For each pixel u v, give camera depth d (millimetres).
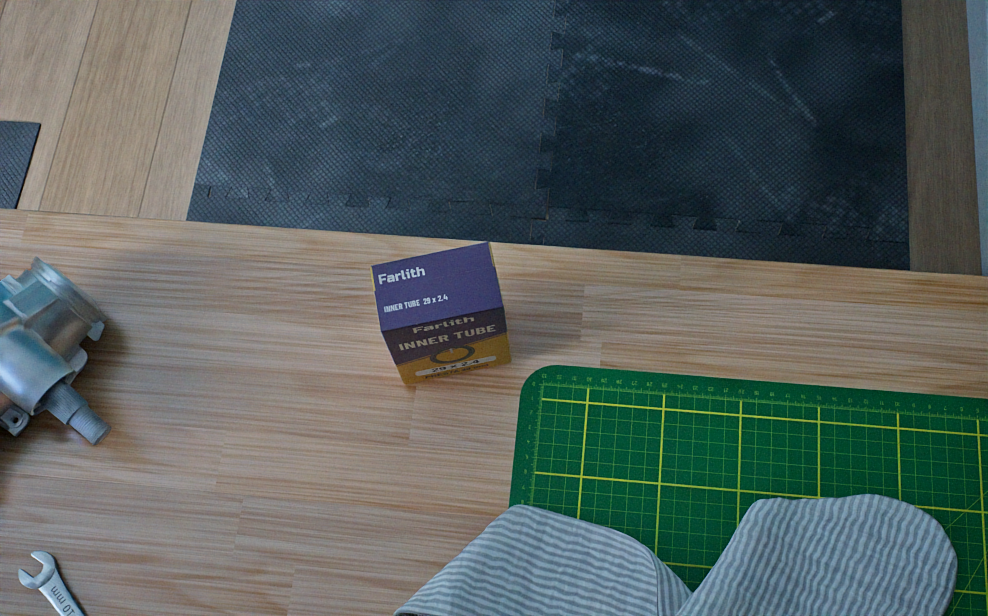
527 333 765
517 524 703
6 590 722
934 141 1890
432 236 1876
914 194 1856
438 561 711
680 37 1993
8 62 2072
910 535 692
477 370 757
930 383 734
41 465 752
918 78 1938
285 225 1902
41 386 704
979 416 721
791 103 1928
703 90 1949
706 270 774
